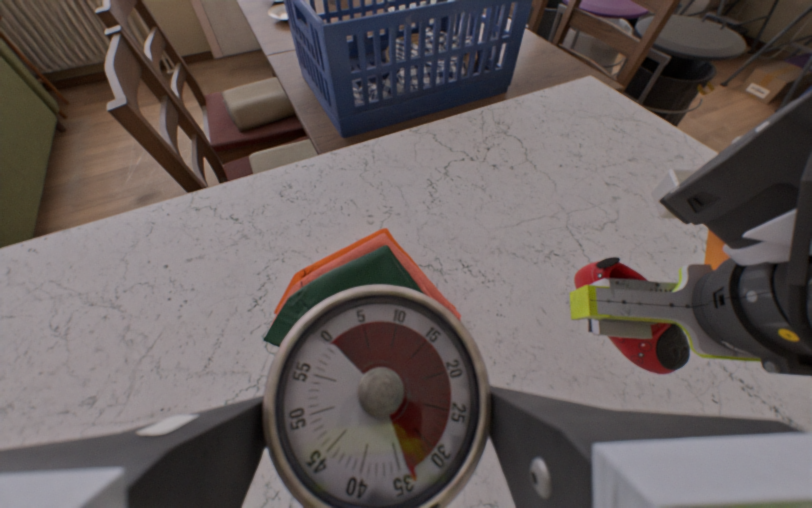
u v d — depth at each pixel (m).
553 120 0.664
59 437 0.338
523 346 0.394
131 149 1.953
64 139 2.010
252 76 2.452
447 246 0.480
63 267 0.459
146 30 2.263
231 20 2.478
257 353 0.389
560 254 0.472
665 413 0.062
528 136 0.633
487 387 0.091
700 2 2.598
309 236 0.491
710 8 2.622
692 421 0.056
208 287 0.441
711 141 1.995
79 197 1.723
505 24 0.828
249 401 0.089
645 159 0.593
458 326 0.097
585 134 0.636
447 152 0.605
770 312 0.171
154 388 0.366
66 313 0.419
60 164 1.875
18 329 0.406
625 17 1.413
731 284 0.190
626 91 1.445
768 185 0.140
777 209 0.142
